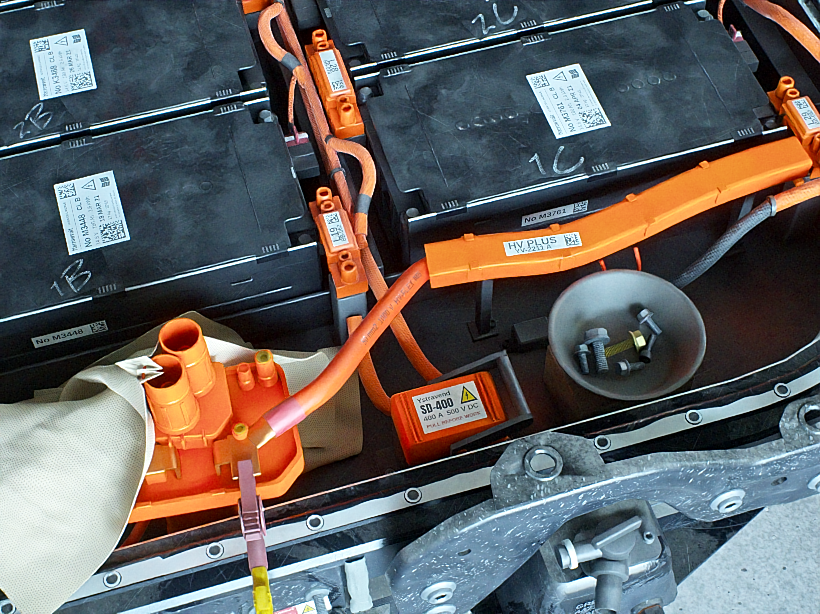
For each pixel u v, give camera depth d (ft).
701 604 5.985
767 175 3.632
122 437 3.041
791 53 4.135
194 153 3.732
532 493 2.875
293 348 3.792
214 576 3.011
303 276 3.648
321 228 3.557
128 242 3.556
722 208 3.949
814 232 3.972
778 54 4.134
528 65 3.906
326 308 3.763
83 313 3.495
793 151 3.674
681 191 3.599
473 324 3.813
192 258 3.521
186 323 3.034
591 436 3.176
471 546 2.954
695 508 3.165
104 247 3.547
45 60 3.949
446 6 4.054
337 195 3.788
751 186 3.648
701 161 3.764
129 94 3.865
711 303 3.857
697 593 6.015
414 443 3.274
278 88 4.350
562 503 2.906
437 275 3.476
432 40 3.971
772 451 3.071
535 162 3.692
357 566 3.084
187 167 3.703
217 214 3.605
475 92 3.847
